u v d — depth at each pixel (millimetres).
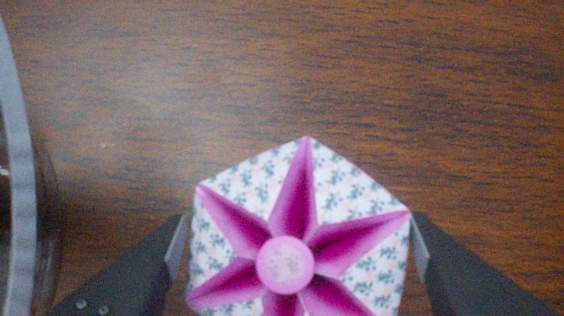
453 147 288
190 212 276
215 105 293
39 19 310
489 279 129
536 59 306
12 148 139
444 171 284
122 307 124
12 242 142
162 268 144
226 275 167
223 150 286
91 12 311
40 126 288
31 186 143
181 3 312
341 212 154
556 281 266
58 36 306
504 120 293
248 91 296
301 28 308
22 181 141
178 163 283
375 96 296
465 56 305
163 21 308
